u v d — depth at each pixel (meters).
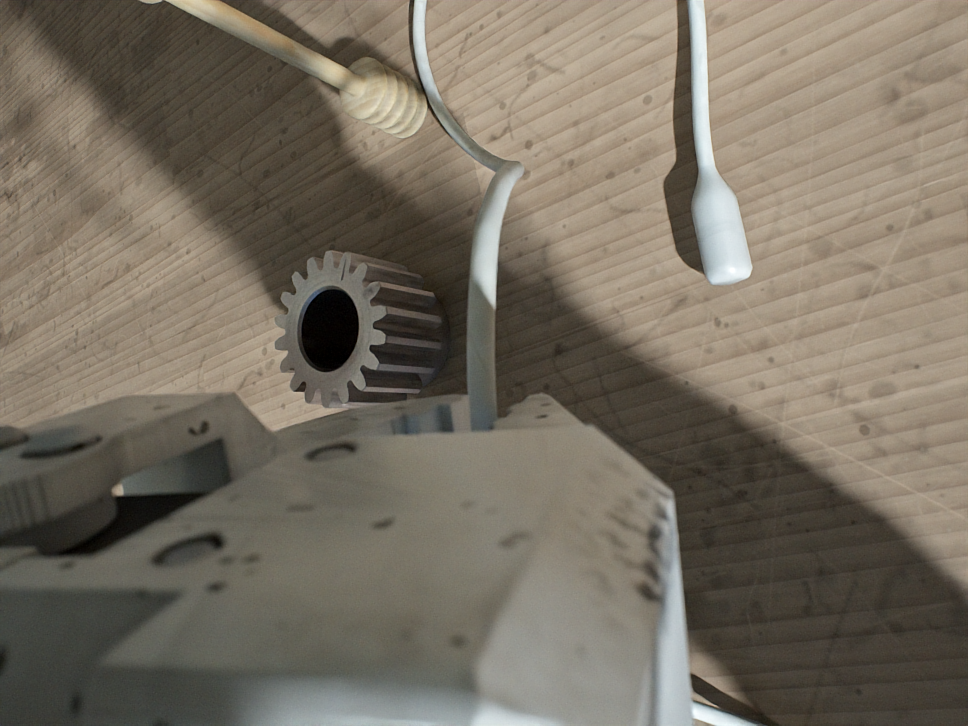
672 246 0.231
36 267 0.440
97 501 0.068
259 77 0.339
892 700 0.194
